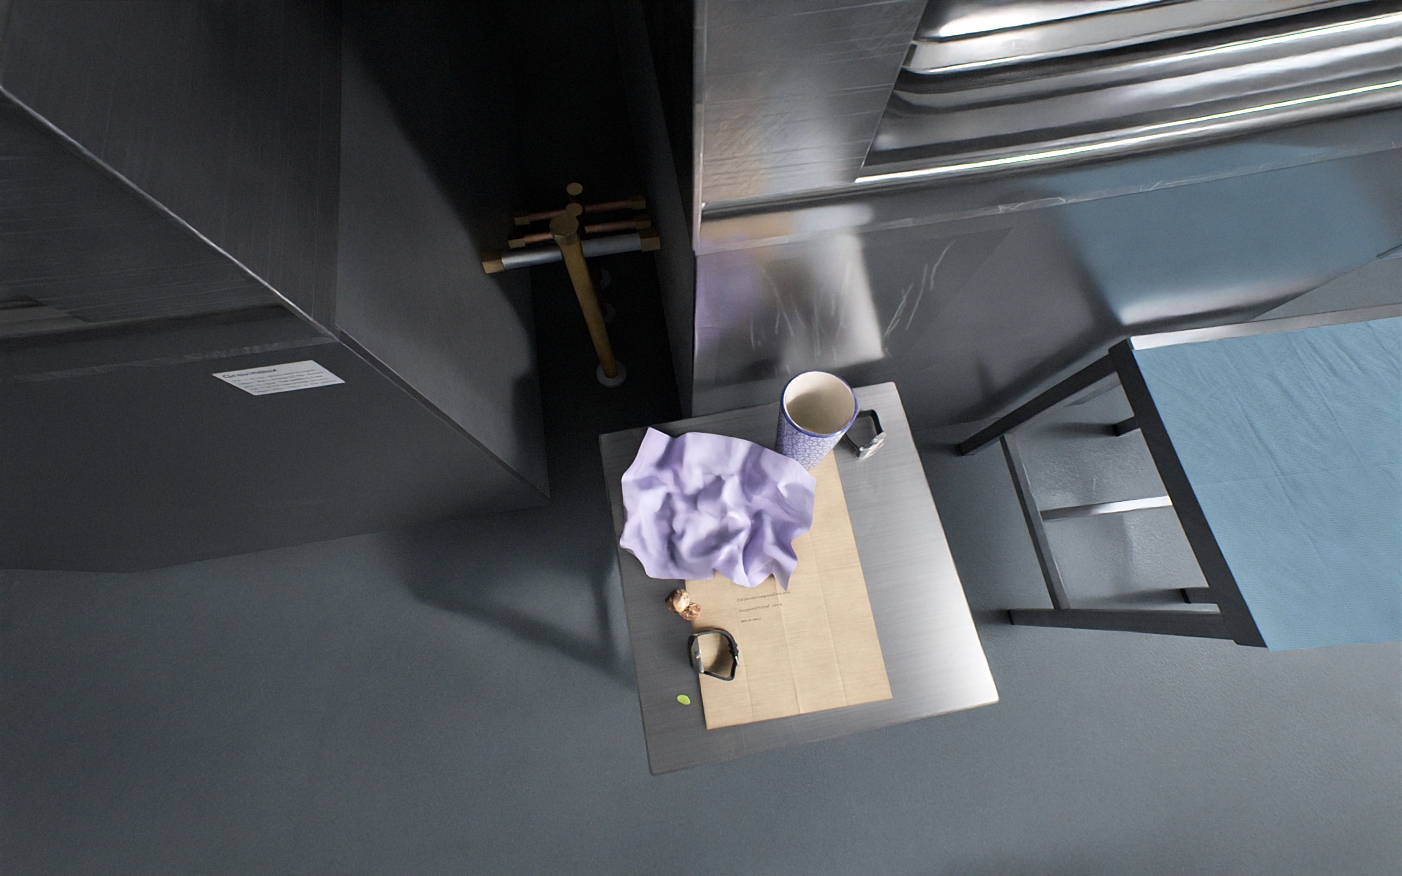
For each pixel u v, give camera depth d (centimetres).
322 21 47.2
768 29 27.1
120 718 109.9
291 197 38.3
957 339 69.8
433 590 116.7
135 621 115.3
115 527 77.1
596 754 106.9
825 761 106.3
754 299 52.4
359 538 120.2
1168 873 101.0
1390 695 110.0
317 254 40.3
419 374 56.0
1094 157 40.5
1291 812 104.0
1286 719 108.6
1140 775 105.5
